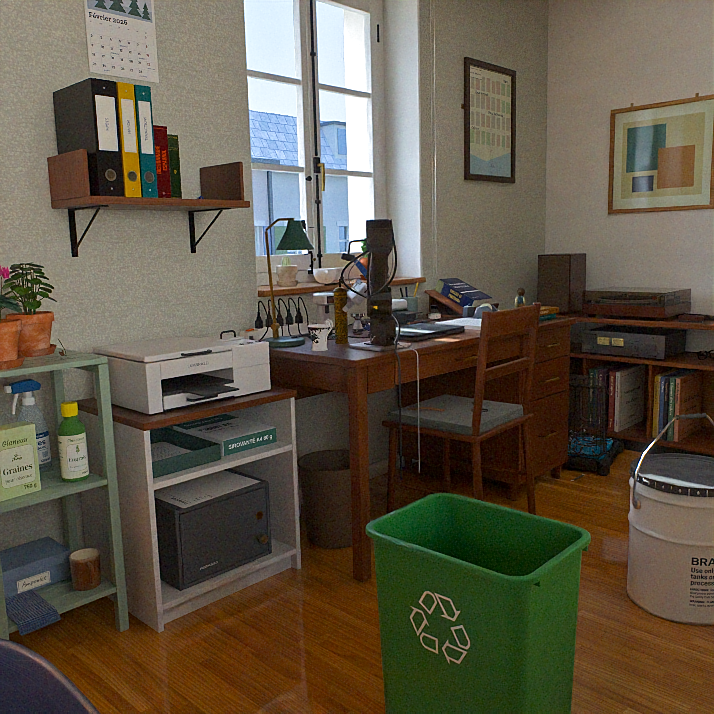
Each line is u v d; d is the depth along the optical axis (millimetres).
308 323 2781
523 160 4028
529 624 1286
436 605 1388
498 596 1280
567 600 1398
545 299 3918
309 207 3178
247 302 2721
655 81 3719
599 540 2576
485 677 1334
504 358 2776
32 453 1864
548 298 3906
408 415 2573
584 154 4038
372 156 3445
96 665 1879
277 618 2093
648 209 3806
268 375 2309
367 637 1980
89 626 2074
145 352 2069
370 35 3359
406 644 1464
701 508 1944
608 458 3285
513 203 3992
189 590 2114
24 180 2096
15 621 1828
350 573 2367
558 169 4160
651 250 3845
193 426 2394
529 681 1314
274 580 2330
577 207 4108
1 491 1810
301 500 3000
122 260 2339
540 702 1361
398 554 1434
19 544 2178
